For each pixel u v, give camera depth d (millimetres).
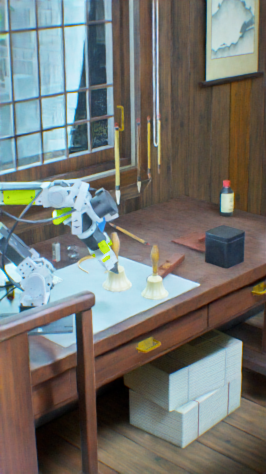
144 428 3090
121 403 3292
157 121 3213
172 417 2967
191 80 3304
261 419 3159
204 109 3407
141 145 3145
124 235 2921
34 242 2893
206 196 3554
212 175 3551
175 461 2905
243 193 3750
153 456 2937
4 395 1819
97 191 2091
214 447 2984
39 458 2930
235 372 3132
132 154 3188
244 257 2697
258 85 3644
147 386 3000
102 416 3200
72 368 2139
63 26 2816
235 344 3090
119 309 2317
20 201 2069
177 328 2425
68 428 3120
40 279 2135
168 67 3186
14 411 1851
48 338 2148
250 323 3980
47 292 2224
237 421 3149
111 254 2130
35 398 2059
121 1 2972
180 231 2953
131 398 3093
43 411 2097
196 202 3285
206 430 3083
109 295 2412
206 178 3525
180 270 2597
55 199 2058
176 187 3392
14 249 2115
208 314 2527
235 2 3359
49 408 2110
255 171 3781
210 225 3012
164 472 2843
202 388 3021
